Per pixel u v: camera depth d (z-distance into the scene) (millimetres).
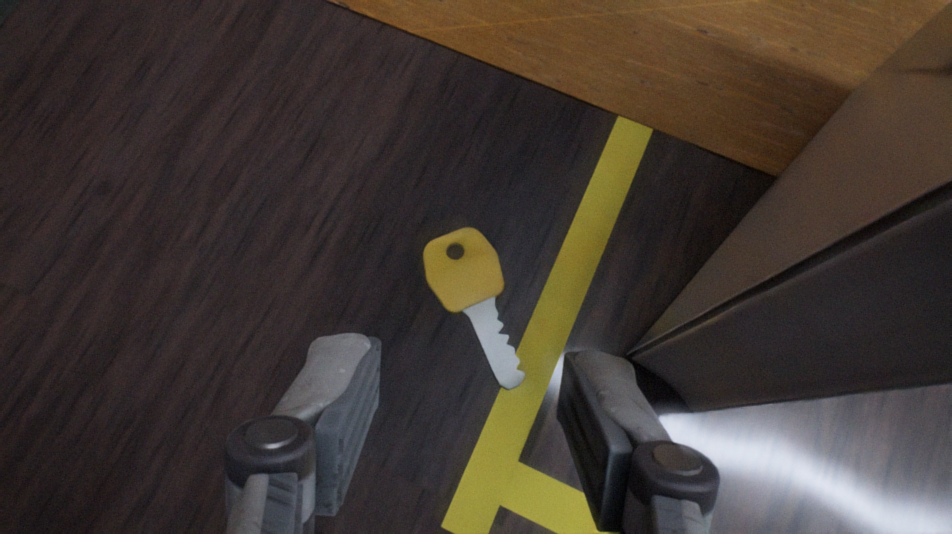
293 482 75
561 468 176
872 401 183
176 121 208
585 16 222
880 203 75
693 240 197
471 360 185
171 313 188
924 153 76
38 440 176
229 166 203
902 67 150
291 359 184
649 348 168
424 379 183
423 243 196
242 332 186
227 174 202
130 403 179
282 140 206
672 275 194
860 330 92
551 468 176
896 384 93
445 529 170
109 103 210
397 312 189
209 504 171
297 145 206
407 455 176
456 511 171
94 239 195
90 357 183
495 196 201
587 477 99
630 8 223
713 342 134
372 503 172
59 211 197
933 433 180
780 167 204
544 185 203
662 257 195
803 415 181
